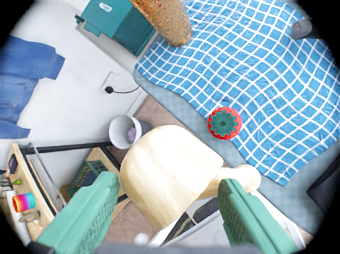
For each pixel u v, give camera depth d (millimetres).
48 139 944
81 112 1008
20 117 711
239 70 320
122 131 1309
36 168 802
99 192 90
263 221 71
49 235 56
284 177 284
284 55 285
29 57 528
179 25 300
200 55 352
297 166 275
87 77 864
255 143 308
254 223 71
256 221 72
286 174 283
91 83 913
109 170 1252
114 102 1180
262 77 302
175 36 326
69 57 710
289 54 281
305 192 269
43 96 740
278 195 289
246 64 314
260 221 71
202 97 350
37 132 848
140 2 227
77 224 66
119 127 1273
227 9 328
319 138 259
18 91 580
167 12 258
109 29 350
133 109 1406
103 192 92
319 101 260
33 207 634
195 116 358
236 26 321
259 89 305
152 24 290
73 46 688
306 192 259
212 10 341
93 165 1234
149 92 407
